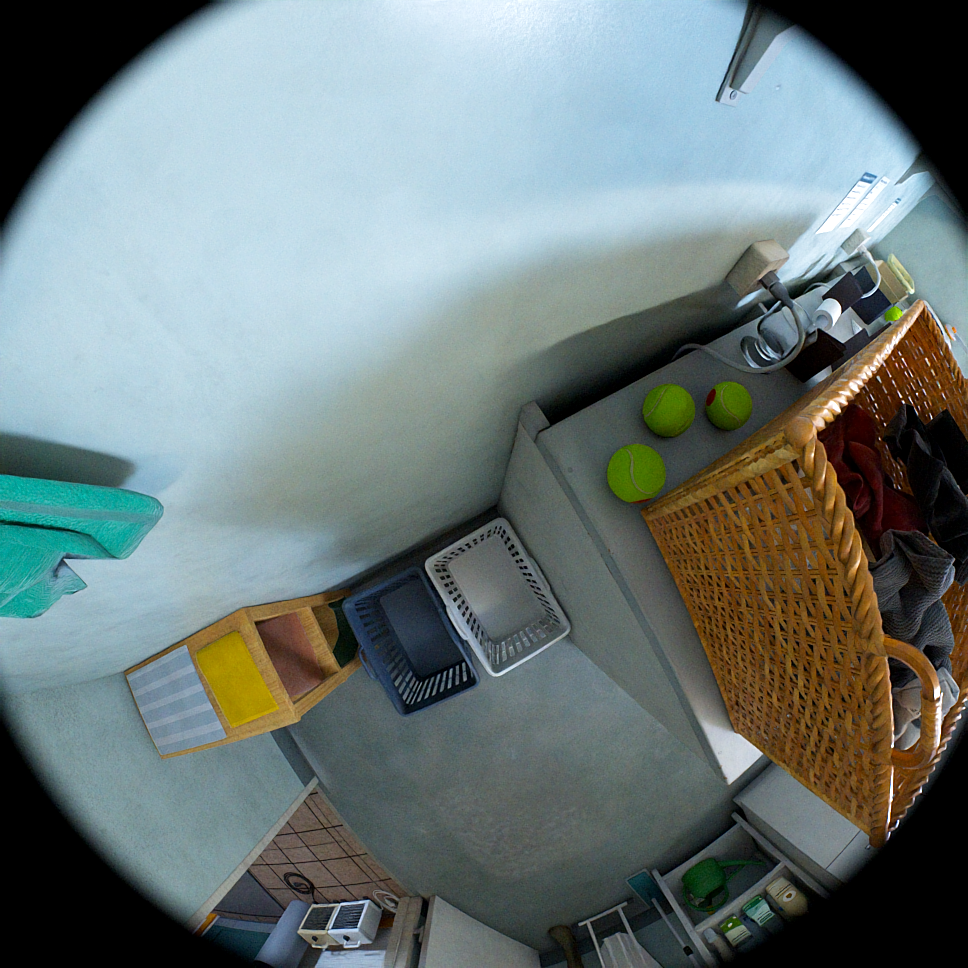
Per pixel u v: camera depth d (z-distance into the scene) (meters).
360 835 0.892
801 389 0.426
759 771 0.934
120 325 0.072
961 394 0.166
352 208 0.098
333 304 0.137
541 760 1.023
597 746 1.034
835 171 0.156
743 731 0.274
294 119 0.056
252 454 0.199
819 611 0.142
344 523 0.453
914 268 0.483
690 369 0.424
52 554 0.062
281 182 0.074
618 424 0.400
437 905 0.730
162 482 0.157
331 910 0.681
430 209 0.116
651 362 0.532
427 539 1.076
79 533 0.077
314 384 0.180
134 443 0.119
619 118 0.096
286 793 0.774
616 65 0.068
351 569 0.845
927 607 0.113
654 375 0.420
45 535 0.059
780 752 0.200
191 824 0.379
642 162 0.127
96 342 0.068
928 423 0.223
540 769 1.012
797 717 0.171
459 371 0.259
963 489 0.169
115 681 0.466
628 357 0.443
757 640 0.219
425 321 0.185
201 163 0.051
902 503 0.217
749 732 0.260
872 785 0.074
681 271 0.269
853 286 0.397
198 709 0.490
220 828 0.446
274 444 0.206
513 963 0.511
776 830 0.556
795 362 0.411
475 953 0.521
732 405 0.346
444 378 0.257
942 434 0.202
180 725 0.475
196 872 0.267
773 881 0.403
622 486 0.332
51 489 0.060
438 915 0.673
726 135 0.112
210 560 0.298
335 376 0.185
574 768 1.010
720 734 0.297
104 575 0.178
